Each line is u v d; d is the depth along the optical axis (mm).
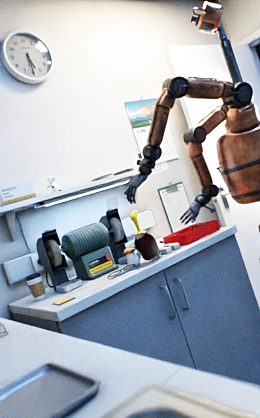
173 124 2489
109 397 555
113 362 676
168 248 1618
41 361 805
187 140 1926
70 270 1892
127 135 2254
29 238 1803
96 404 547
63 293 1504
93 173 2072
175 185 2387
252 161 1734
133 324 1400
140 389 541
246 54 2818
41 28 2052
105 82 2233
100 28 2286
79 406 558
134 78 2368
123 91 2299
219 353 1613
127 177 1986
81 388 608
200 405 457
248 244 2441
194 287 1602
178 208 2367
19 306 1545
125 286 1387
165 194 2329
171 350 1476
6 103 1861
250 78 2791
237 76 1867
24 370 784
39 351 876
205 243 1657
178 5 2737
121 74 2314
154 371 590
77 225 1960
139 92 2371
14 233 1767
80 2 2236
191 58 2456
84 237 1623
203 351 1566
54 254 1554
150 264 1505
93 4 2289
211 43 2875
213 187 1918
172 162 2422
